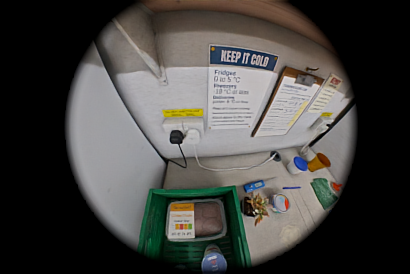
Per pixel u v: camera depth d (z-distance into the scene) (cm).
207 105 28.8
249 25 14.6
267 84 24.6
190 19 13.4
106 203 12.4
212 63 20.0
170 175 43.4
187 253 19.9
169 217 25.9
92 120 12.4
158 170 39.1
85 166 10.2
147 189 28.4
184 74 21.5
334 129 41.0
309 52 17.5
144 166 29.1
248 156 53.9
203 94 26.0
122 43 13.9
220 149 48.9
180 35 15.4
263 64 20.5
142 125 31.9
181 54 18.1
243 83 24.2
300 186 37.8
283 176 43.2
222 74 22.1
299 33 14.2
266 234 24.6
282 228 25.2
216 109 29.8
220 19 13.8
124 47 14.6
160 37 15.0
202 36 16.0
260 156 53.8
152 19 12.0
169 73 20.8
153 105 26.6
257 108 30.9
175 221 25.2
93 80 11.8
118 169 17.8
